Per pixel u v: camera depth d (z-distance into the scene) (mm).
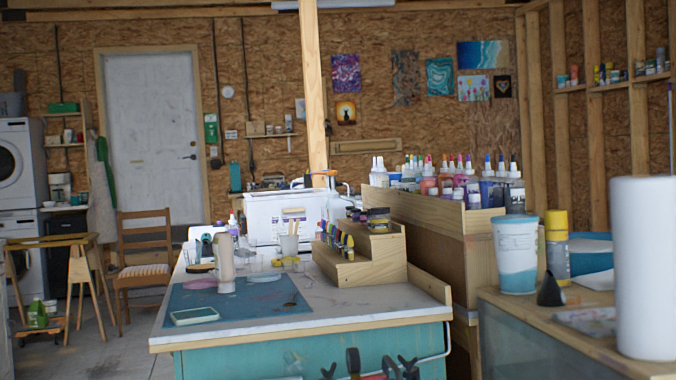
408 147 7725
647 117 5830
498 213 1758
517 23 7860
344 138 7597
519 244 1556
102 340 5101
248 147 7424
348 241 2065
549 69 7449
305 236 3062
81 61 7101
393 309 1726
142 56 7309
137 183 7353
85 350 4860
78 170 7142
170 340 1613
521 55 7884
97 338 5169
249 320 1710
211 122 7340
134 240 7376
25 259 6454
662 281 1060
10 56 6986
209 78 7324
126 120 7306
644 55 5801
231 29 7341
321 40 7508
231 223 2929
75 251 4950
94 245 5477
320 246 2422
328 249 2337
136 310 6042
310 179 3943
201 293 2079
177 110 7390
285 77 7459
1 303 3859
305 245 2854
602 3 6376
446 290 1723
